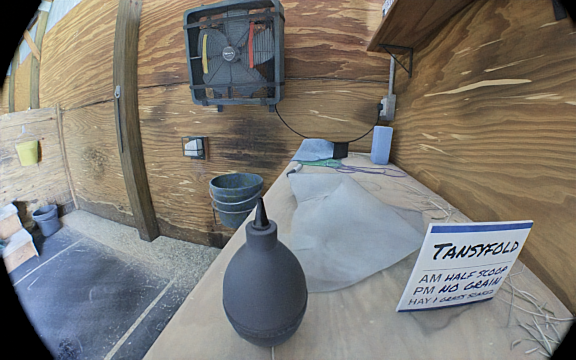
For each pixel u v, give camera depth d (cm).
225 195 91.9
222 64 89.8
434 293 14.5
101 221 153.5
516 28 18.7
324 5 88.6
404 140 71.9
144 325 72.0
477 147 33.0
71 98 125.2
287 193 44.9
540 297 12.4
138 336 65.0
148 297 89.7
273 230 9.7
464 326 12.8
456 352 10.6
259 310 8.7
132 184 124.1
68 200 151.6
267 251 9.6
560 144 14.6
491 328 11.6
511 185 23.9
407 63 68.2
